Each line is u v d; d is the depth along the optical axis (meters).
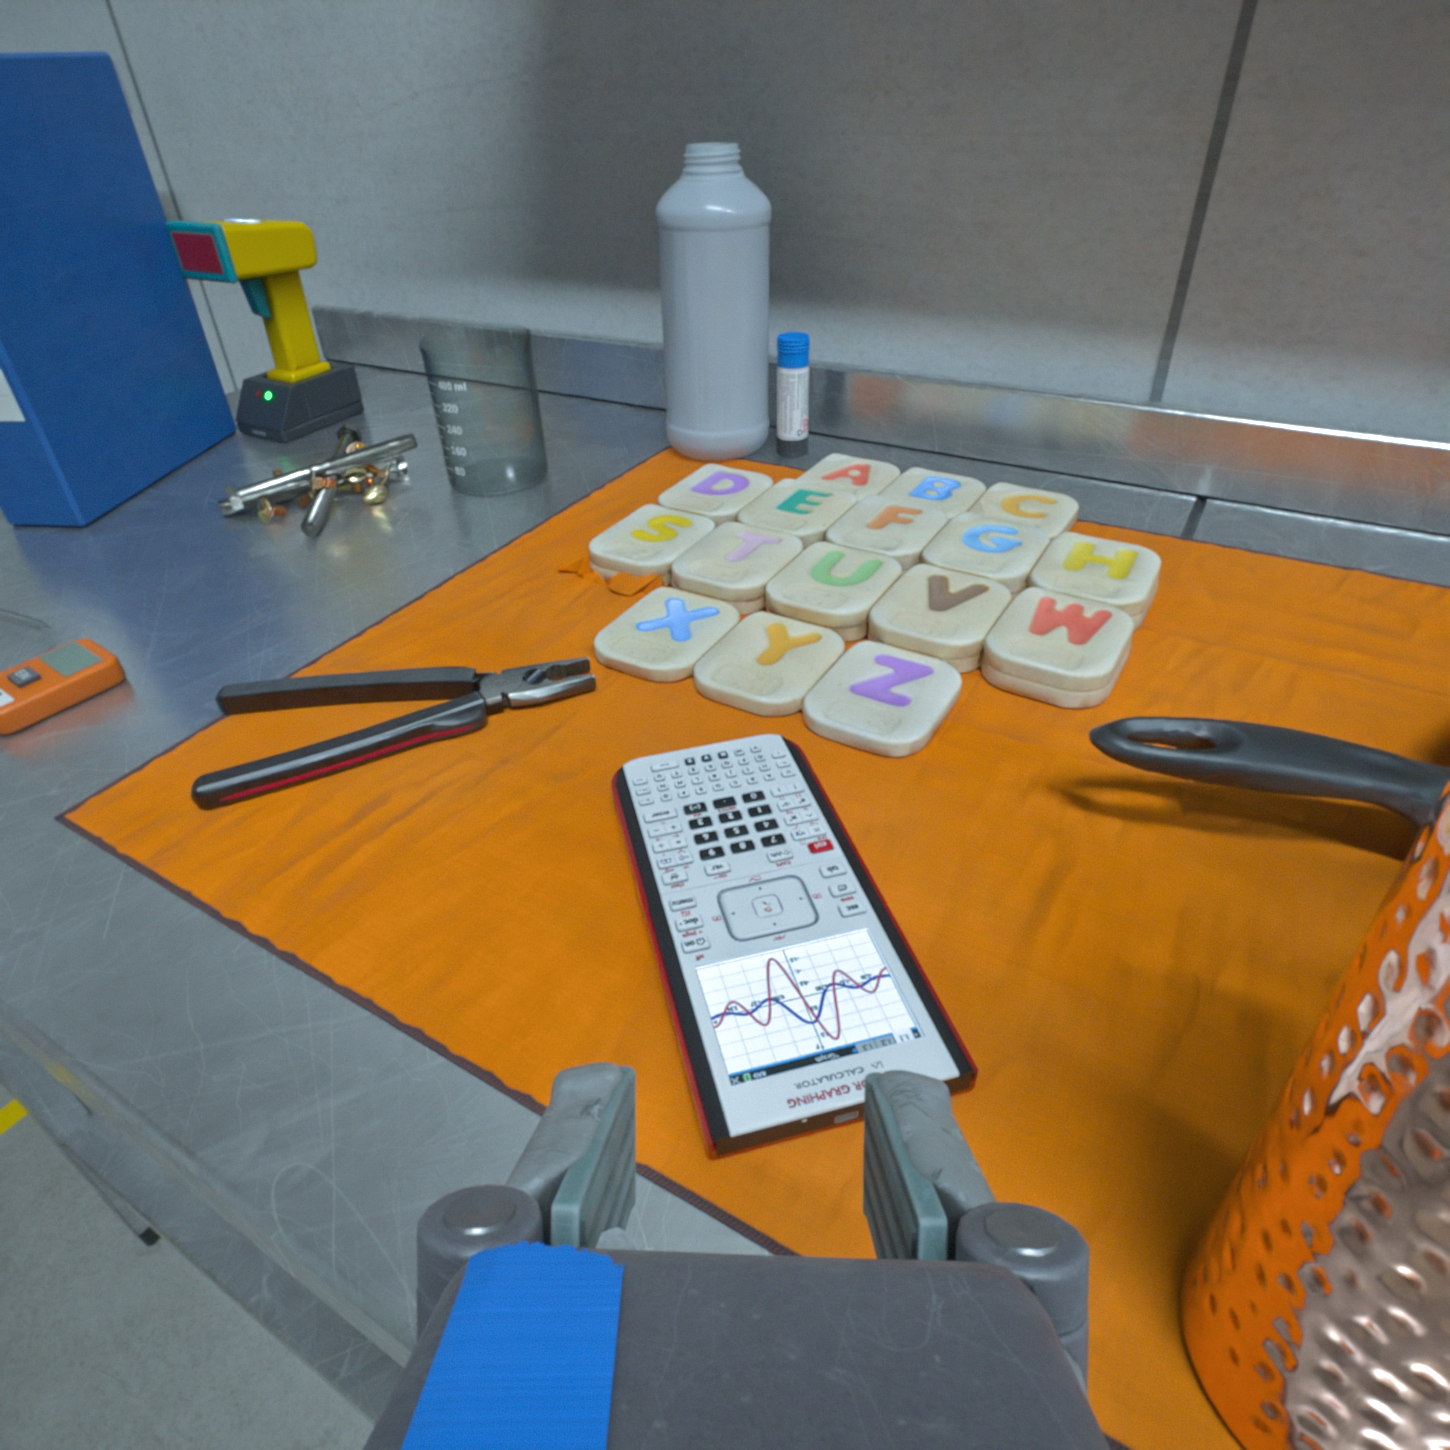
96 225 0.709
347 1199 0.283
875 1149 0.145
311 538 0.680
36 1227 1.171
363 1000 0.343
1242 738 0.363
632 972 0.349
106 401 0.728
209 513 0.728
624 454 0.789
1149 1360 0.239
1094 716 0.464
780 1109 0.285
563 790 0.435
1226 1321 0.219
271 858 0.406
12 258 0.640
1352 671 0.483
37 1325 1.079
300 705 0.498
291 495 0.734
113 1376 1.033
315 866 0.401
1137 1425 0.228
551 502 0.713
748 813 0.396
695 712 0.481
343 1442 0.974
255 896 0.388
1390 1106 0.159
